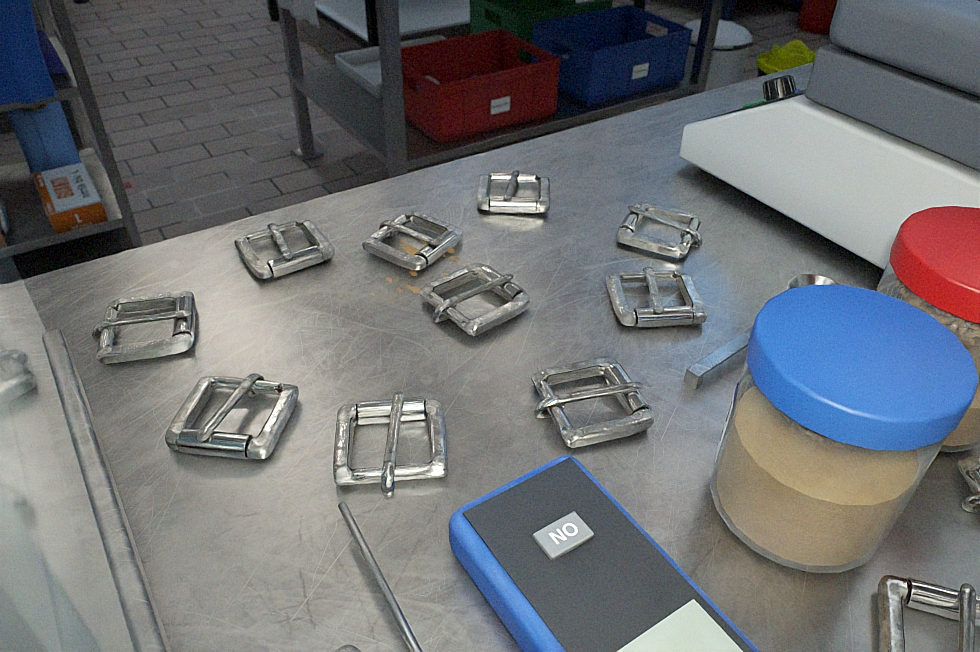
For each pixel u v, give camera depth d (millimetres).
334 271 503
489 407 407
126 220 1821
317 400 408
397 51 1784
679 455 383
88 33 3528
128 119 2796
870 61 472
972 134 430
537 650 280
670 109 726
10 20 1399
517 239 539
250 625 307
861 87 476
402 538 341
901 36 445
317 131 2748
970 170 441
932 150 453
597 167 628
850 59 477
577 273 507
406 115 2143
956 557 339
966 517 357
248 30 3605
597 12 2467
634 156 646
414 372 427
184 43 3447
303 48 3427
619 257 524
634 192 596
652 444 389
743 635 280
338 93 2316
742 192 600
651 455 383
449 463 376
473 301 481
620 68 2260
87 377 419
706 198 591
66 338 444
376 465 374
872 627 312
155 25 3636
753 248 536
